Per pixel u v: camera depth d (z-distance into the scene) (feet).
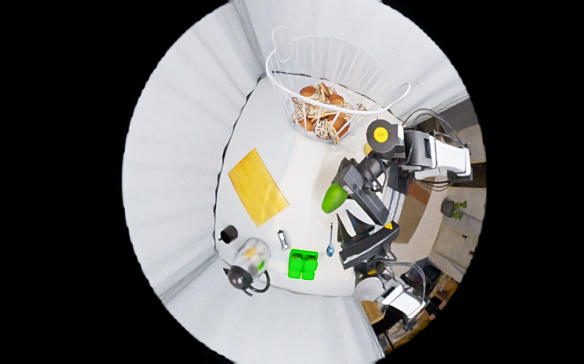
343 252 0.517
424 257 4.404
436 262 2.935
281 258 1.694
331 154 1.694
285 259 1.694
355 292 0.433
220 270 1.400
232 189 1.694
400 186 1.509
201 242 1.298
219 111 1.191
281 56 1.249
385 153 0.483
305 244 1.694
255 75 1.553
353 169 0.552
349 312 1.168
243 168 1.634
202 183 1.280
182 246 0.751
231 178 1.634
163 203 0.508
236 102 1.476
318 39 0.780
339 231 0.931
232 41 0.504
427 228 4.404
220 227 1.694
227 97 1.191
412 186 4.394
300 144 1.694
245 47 0.814
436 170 0.627
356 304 1.331
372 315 2.751
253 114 1.694
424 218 4.403
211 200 1.567
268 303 1.222
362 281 0.448
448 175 0.425
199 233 1.212
